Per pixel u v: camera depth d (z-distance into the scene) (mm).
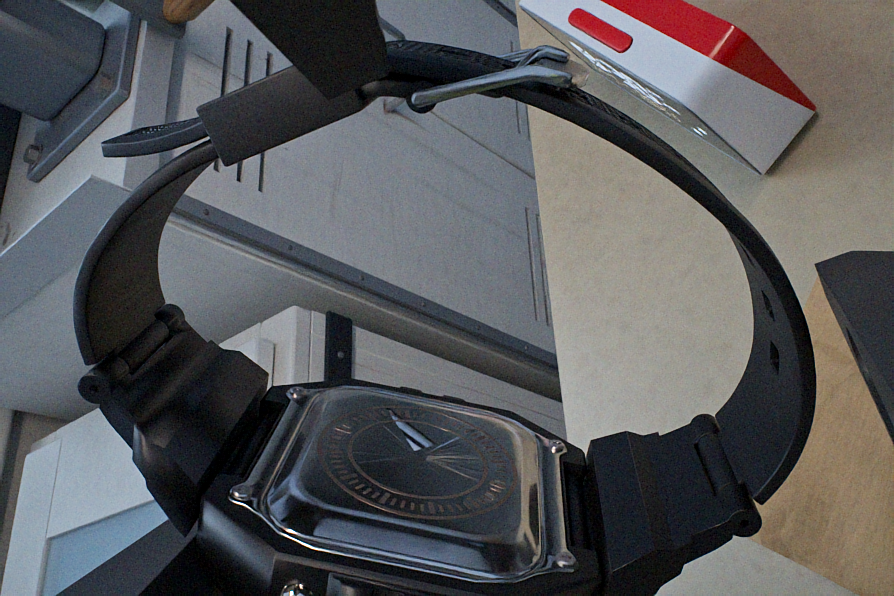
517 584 93
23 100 794
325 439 109
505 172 1147
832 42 428
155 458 97
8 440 1122
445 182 1034
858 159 400
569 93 89
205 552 99
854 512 348
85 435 965
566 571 96
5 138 927
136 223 97
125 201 90
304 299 869
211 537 97
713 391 416
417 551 94
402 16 1086
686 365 430
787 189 421
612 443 119
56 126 810
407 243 939
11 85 775
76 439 979
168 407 103
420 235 962
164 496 98
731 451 105
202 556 99
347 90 65
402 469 106
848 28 424
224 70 836
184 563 98
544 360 1062
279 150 840
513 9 1328
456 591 90
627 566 95
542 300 1108
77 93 795
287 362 767
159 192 92
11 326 902
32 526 991
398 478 104
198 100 784
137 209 91
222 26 839
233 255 784
